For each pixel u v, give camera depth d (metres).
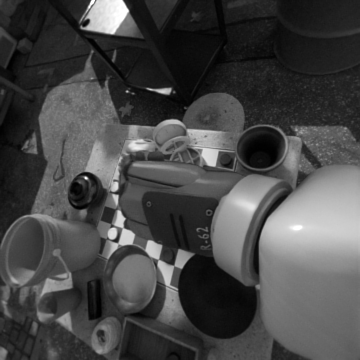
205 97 1.005
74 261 0.552
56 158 1.986
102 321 0.546
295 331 0.055
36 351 1.477
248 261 0.066
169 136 0.567
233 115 0.922
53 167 1.966
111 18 1.100
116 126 0.765
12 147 2.334
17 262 0.539
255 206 0.065
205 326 0.442
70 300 0.576
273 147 0.488
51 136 2.113
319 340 0.053
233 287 0.473
